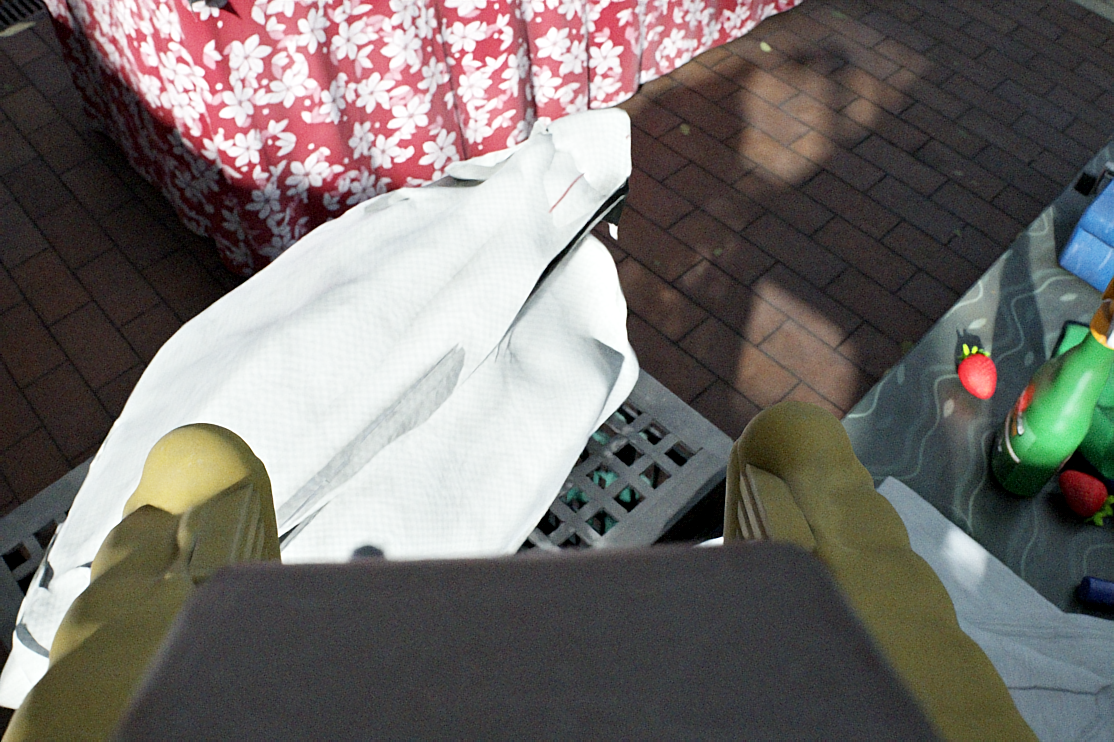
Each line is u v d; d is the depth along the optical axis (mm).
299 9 1569
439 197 644
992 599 656
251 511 132
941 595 107
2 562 719
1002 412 767
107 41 1840
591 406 680
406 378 536
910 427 754
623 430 823
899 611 104
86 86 2191
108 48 1861
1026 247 895
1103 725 584
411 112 1909
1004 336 820
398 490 567
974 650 95
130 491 456
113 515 451
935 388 780
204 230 2062
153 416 541
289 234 1858
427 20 1803
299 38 1603
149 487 133
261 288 648
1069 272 876
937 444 745
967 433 752
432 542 579
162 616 103
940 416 762
